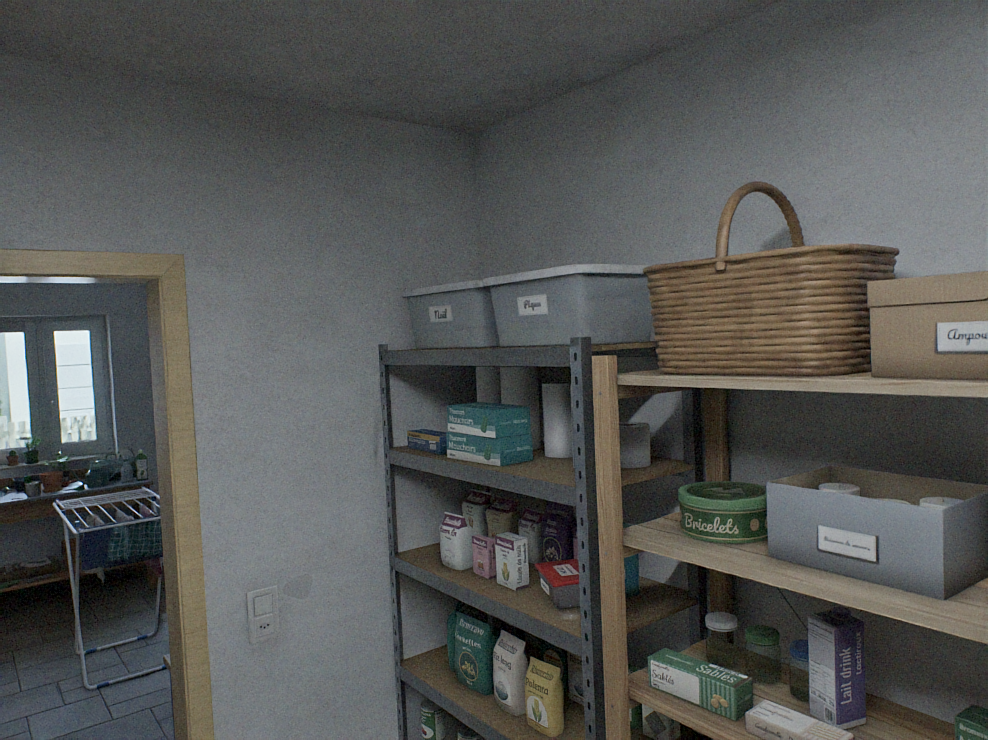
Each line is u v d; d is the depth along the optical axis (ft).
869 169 4.647
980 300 3.233
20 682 13.424
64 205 5.627
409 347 7.527
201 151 6.246
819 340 3.860
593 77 6.407
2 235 5.386
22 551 18.143
